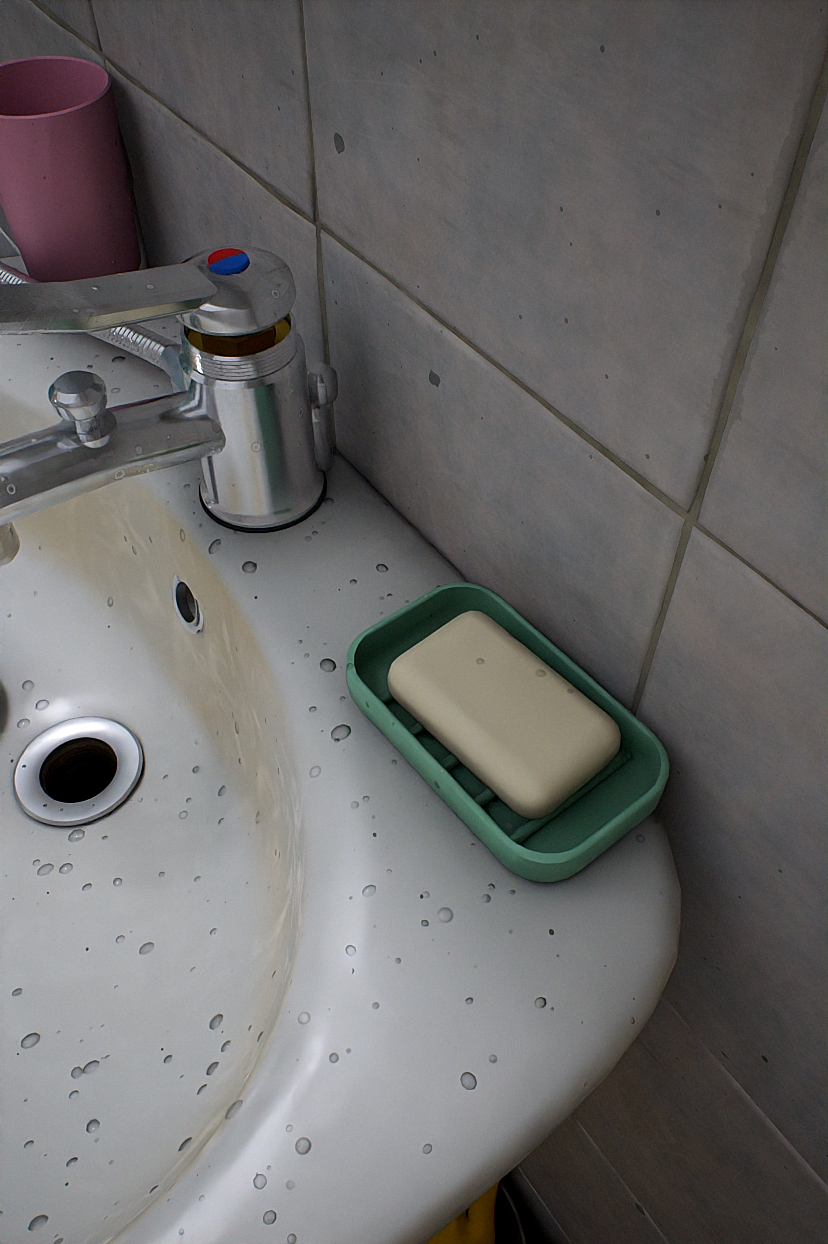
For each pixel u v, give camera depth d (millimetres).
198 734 496
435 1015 297
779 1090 400
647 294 260
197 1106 355
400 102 312
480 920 316
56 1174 352
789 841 318
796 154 209
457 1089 284
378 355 400
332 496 441
